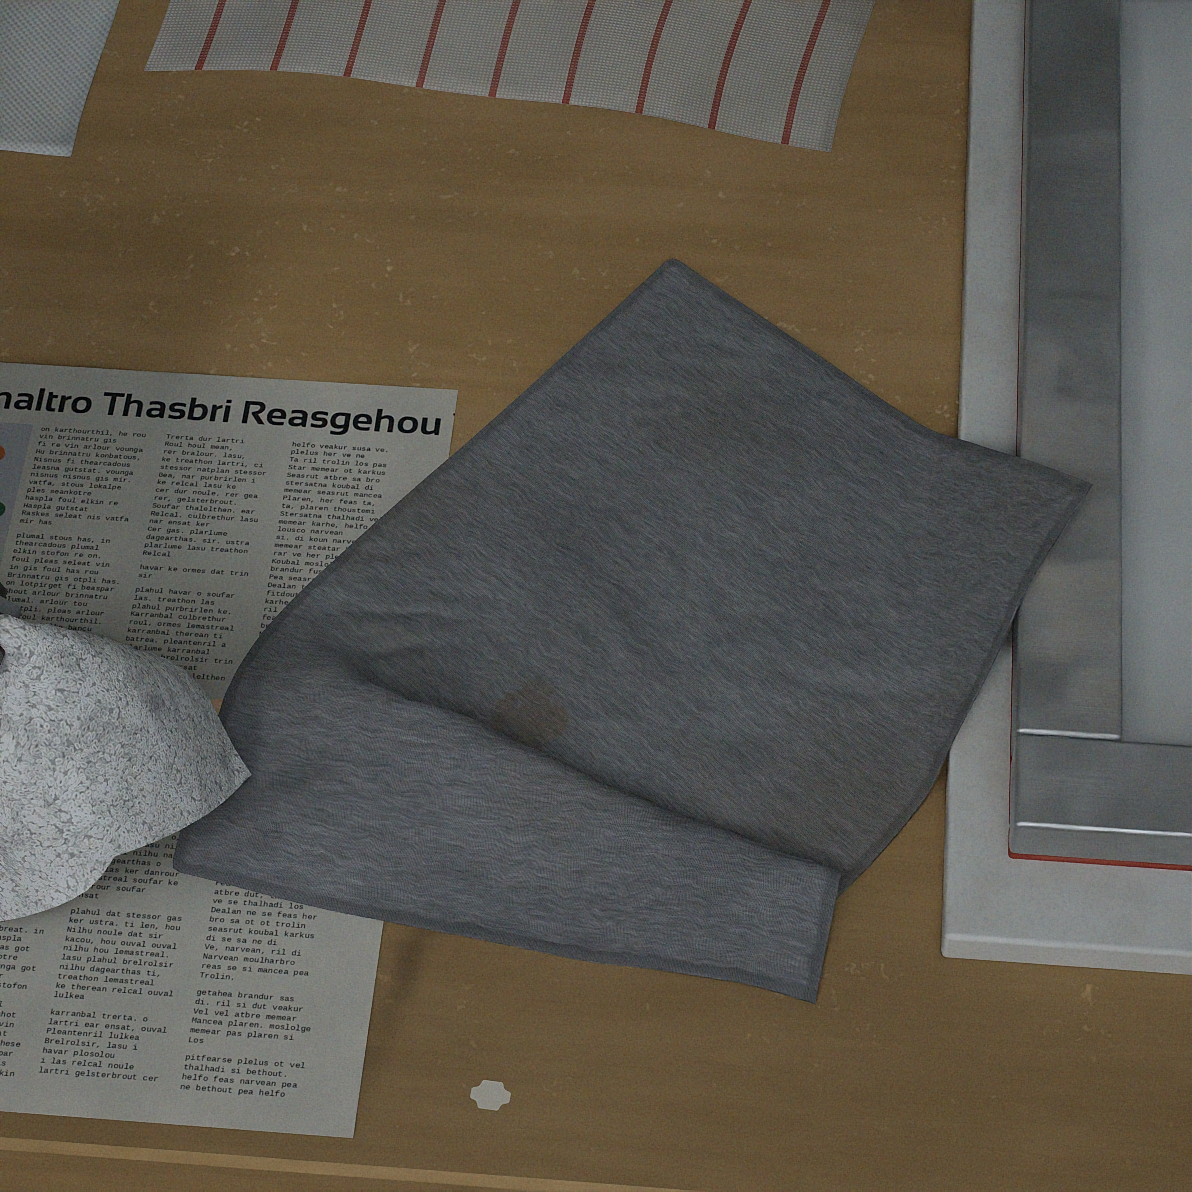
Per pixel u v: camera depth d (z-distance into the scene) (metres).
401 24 1.243
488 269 1.175
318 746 1.047
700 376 1.144
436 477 1.121
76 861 0.958
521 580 1.097
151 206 1.195
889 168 1.198
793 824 1.042
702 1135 0.984
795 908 1.018
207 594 1.097
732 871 1.023
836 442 1.127
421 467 1.125
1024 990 1.009
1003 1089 0.990
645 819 1.033
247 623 1.090
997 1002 1.007
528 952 1.020
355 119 1.217
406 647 1.082
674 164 1.202
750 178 1.197
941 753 1.042
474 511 1.113
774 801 1.047
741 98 1.218
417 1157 0.982
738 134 1.208
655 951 1.011
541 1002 1.010
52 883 0.977
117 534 1.112
